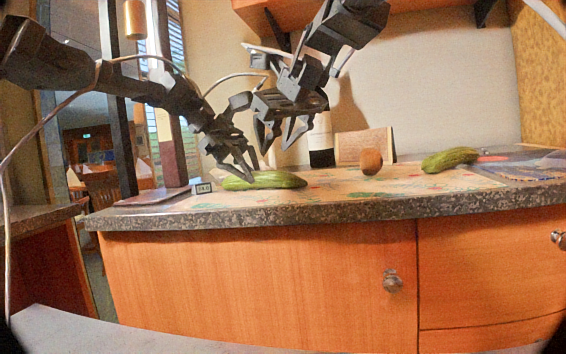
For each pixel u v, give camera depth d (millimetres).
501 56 763
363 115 870
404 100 840
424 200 363
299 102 443
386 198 379
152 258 497
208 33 948
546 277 357
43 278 712
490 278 377
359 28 314
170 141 661
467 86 795
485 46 770
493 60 770
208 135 492
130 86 411
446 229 384
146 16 639
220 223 430
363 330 427
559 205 345
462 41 783
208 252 469
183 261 482
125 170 633
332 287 430
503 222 365
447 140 825
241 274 461
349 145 758
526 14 650
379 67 844
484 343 387
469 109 801
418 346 417
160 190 660
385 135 682
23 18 243
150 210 485
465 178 428
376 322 421
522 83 732
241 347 330
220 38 941
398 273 405
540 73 642
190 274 483
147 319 518
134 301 520
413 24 808
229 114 550
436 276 394
